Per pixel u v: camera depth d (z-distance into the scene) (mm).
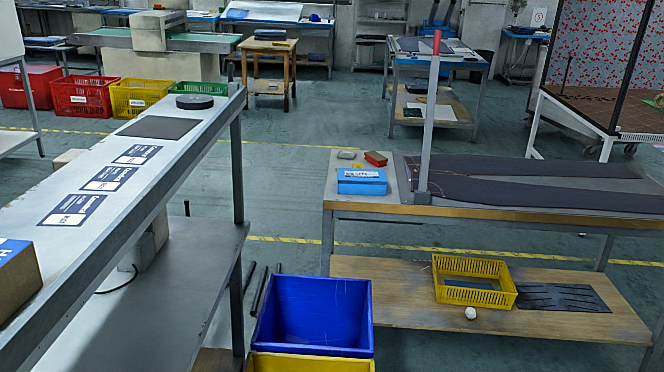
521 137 5357
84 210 859
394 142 5037
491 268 2535
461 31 7760
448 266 2641
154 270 1473
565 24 4026
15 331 530
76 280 638
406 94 6080
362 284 1808
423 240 3270
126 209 786
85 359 1147
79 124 5116
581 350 2394
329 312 1861
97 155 1091
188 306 1330
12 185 3760
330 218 1985
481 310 2316
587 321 2282
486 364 2279
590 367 2296
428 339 2411
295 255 3038
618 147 5180
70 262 717
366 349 1488
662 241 3404
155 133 1233
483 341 2416
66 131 4904
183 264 1508
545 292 2462
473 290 2287
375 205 1950
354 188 1994
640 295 2825
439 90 6345
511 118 6018
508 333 2189
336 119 5682
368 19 7750
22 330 538
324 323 1880
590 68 4161
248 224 1751
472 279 2534
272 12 7643
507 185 2138
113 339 1208
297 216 3499
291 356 1449
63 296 611
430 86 1838
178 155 1005
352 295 1828
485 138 5277
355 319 1866
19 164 4122
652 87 4206
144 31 5444
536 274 2610
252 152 4607
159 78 5703
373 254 3087
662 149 5174
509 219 1946
